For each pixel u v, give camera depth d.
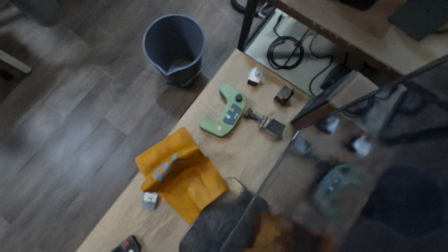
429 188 0.106
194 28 0.862
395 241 0.104
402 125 0.155
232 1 1.132
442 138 0.118
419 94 0.160
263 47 0.635
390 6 0.373
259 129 0.496
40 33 1.128
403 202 0.114
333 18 0.368
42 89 1.069
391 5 0.373
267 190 0.347
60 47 1.113
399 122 0.160
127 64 1.094
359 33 0.363
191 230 0.443
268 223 0.256
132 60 1.099
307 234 0.172
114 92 1.066
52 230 0.944
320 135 0.293
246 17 0.467
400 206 0.114
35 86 1.072
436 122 0.129
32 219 0.952
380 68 0.364
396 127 0.159
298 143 0.363
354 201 0.148
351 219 0.139
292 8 0.374
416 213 0.104
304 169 0.265
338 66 0.576
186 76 0.892
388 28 0.365
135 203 0.464
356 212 0.139
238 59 0.529
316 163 0.245
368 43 0.359
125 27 1.135
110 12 1.152
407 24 0.351
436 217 0.094
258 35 0.642
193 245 0.437
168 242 0.450
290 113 0.503
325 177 0.205
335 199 0.169
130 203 0.464
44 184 0.981
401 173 0.127
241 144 0.489
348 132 0.224
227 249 0.333
